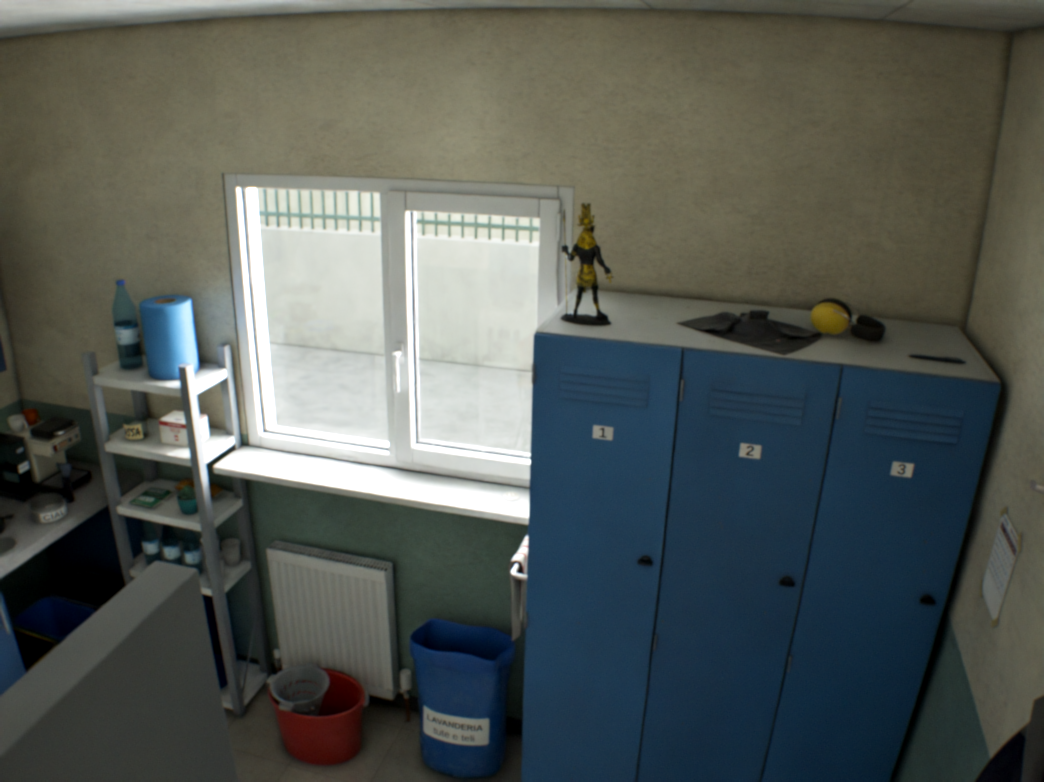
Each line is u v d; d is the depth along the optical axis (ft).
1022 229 5.928
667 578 7.188
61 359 10.399
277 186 8.716
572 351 6.683
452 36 7.663
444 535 9.701
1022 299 5.813
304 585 10.144
